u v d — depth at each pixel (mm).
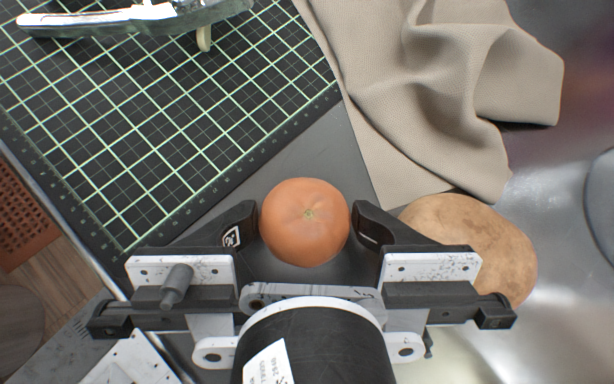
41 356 564
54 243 1052
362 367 76
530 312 218
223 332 106
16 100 221
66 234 206
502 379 204
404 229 155
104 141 219
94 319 109
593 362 213
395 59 261
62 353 569
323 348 77
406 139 234
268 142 232
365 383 72
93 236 200
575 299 225
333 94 250
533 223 238
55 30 224
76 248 205
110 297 603
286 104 243
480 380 202
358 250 218
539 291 223
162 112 230
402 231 153
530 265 170
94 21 220
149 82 236
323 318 86
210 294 114
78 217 203
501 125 261
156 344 192
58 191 206
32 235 1047
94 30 223
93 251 200
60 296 1008
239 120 235
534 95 244
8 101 220
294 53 257
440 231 162
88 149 216
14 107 219
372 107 233
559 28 301
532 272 170
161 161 219
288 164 231
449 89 199
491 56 215
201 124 230
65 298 1008
